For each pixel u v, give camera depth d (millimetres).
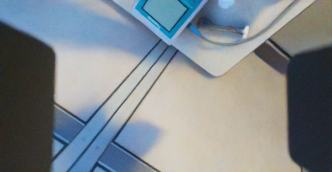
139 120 449
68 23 495
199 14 461
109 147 380
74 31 491
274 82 870
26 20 443
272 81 865
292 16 383
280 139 669
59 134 350
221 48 501
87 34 506
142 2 412
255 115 673
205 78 647
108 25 560
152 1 407
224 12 433
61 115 368
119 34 562
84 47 481
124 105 444
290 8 370
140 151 411
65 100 392
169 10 410
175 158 442
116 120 416
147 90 499
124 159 382
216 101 613
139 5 415
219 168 485
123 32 574
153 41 618
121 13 615
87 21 530
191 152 470
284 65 1026
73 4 537
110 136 392
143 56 562
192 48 539
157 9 413
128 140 411
